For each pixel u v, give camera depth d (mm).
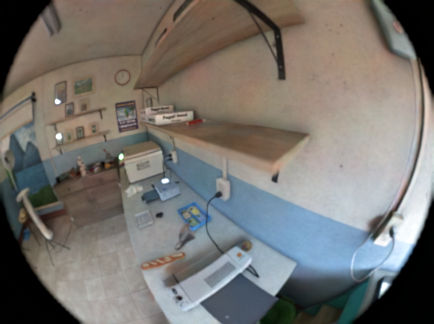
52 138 940
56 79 767
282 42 291
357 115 198
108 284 497
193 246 564
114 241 1064
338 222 264
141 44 1331
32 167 590
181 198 961
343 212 252
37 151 687
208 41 402
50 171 935
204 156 792
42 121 735
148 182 1172
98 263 678
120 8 494
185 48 446
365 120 181
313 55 240
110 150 1728
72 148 1245
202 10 212
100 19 490
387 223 96
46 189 818
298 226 391
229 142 264
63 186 886
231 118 549
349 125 222
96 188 1257
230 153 224
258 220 557
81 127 1304
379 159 158
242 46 402
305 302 313
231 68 475
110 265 730
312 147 321
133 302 429
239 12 222
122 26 775
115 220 1406
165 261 443
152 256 475
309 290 316
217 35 357
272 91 378
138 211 787
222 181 665
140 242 545
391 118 112
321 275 283
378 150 160
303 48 253
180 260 477
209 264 434
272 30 295
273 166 164
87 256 682
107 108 1562
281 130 366
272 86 372
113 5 412
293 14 185
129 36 1026
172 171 1396
